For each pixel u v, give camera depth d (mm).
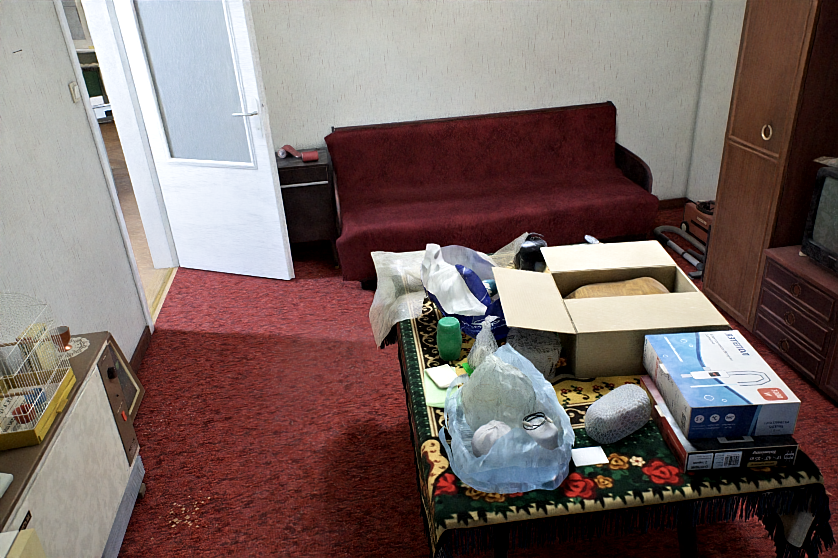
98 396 2196
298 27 3960
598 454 1486
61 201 2687
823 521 1421
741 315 3268
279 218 3939
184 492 2521
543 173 4336
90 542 2014
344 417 2870
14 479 1675
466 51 4174
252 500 2462
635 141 4619
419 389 1730
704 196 4627
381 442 2709
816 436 2613
